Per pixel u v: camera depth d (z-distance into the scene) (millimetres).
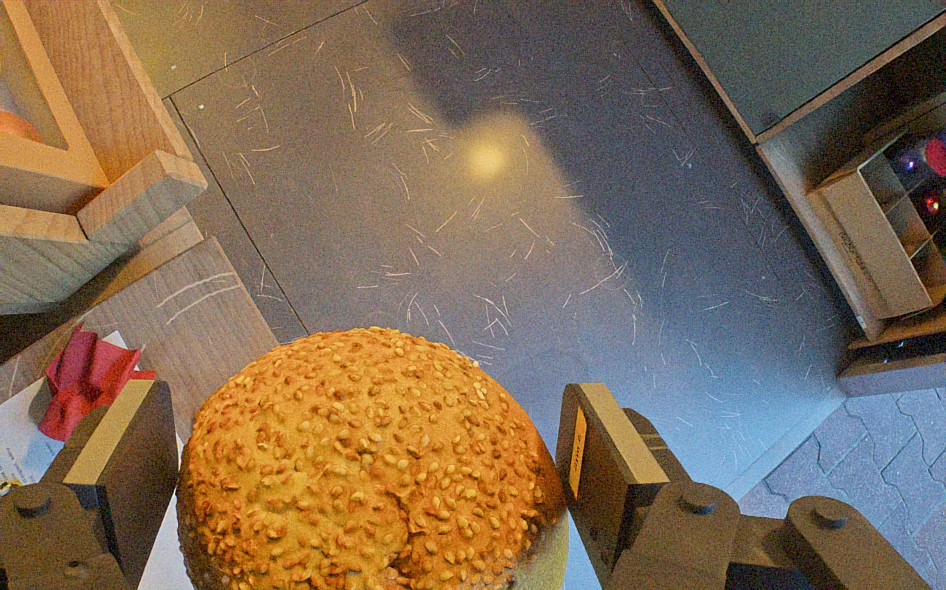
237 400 121
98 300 441
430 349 132
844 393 1511
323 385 119
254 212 1266
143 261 454
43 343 356
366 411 116
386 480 112
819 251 1463
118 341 367
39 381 351
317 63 1346
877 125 1536
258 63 1316
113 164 374
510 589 115
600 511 113
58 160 329
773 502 1424
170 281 380
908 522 1510
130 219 356
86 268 375
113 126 374
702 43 1430
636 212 1456
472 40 1437
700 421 1408
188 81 1276
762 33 1278
